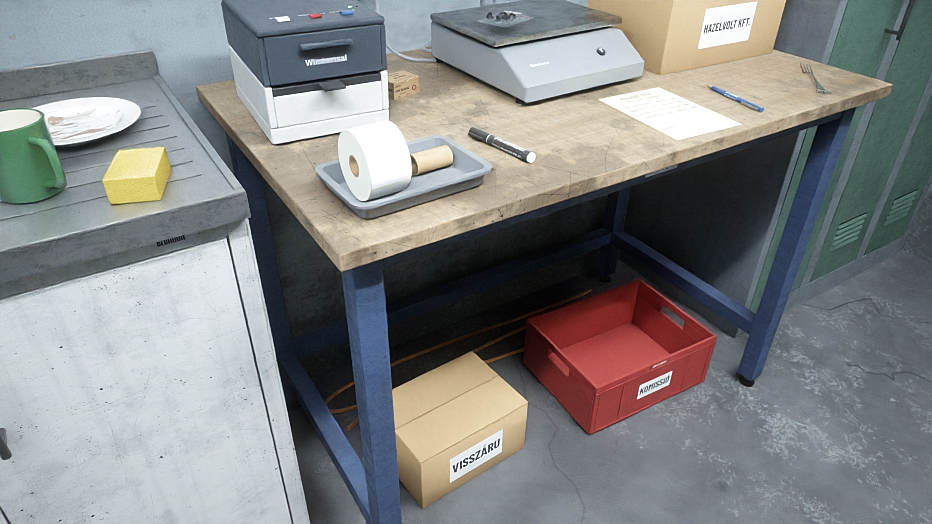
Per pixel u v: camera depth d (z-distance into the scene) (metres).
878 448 1.625
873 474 1.560
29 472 0.890
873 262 2.277
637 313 1.971
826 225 1.932
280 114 1.011
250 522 1.172
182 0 1.191
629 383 1.611
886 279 2.230
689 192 1.949
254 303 0.954
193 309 0.905
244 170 1.319
